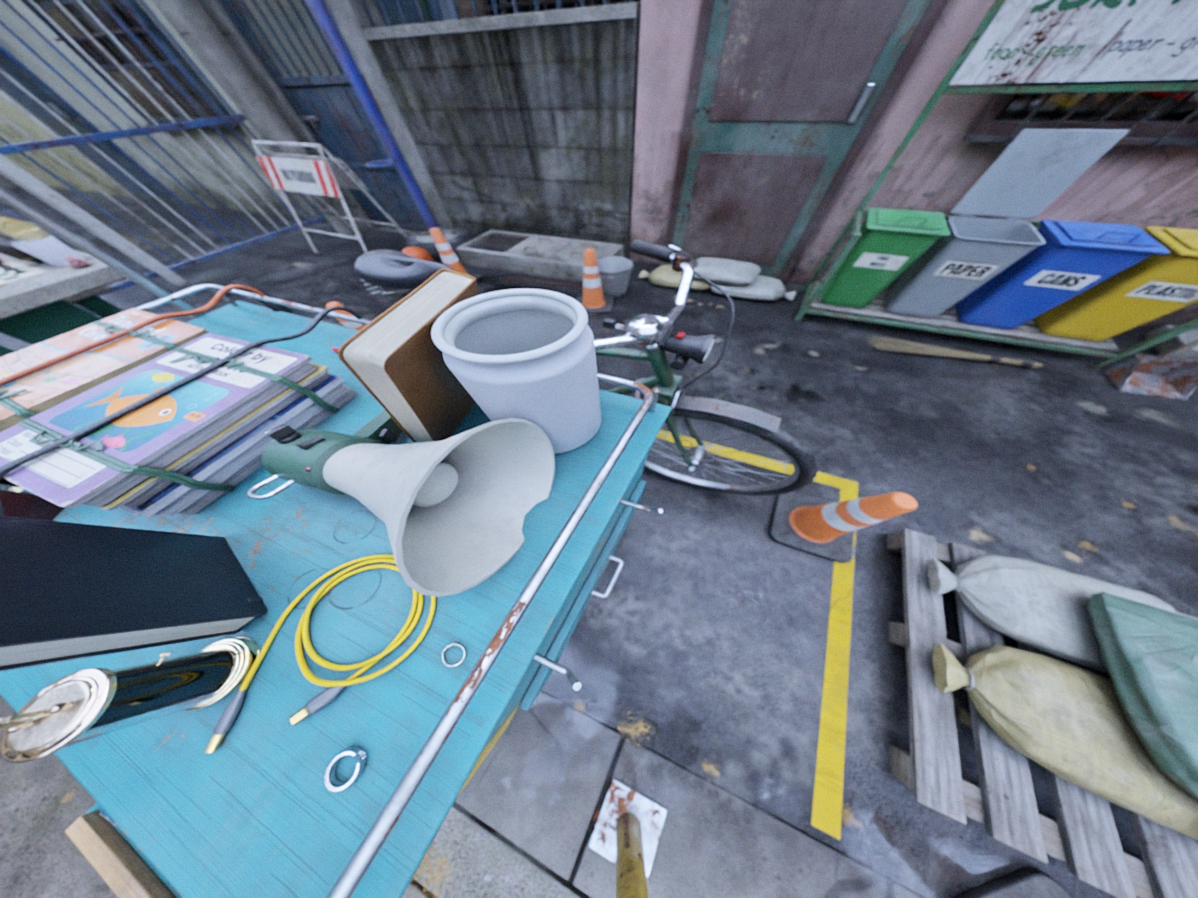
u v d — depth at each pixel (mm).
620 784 784
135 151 3747
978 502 1217
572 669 938
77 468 315
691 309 2174
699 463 1030
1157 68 1100
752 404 1588
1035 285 1485
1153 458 1308
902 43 1294
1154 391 1538
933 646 876
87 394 387
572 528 290
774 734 834
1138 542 1102
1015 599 854
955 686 780
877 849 710
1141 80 1210
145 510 330
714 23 1417
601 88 1784
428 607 305
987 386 1604
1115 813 730
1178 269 1274
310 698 265
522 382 258
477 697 261
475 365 258
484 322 327
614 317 2147
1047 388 1580
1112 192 1470
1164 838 657
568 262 2374
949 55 1310
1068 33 1102
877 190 1749
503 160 2324
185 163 3617
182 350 439
